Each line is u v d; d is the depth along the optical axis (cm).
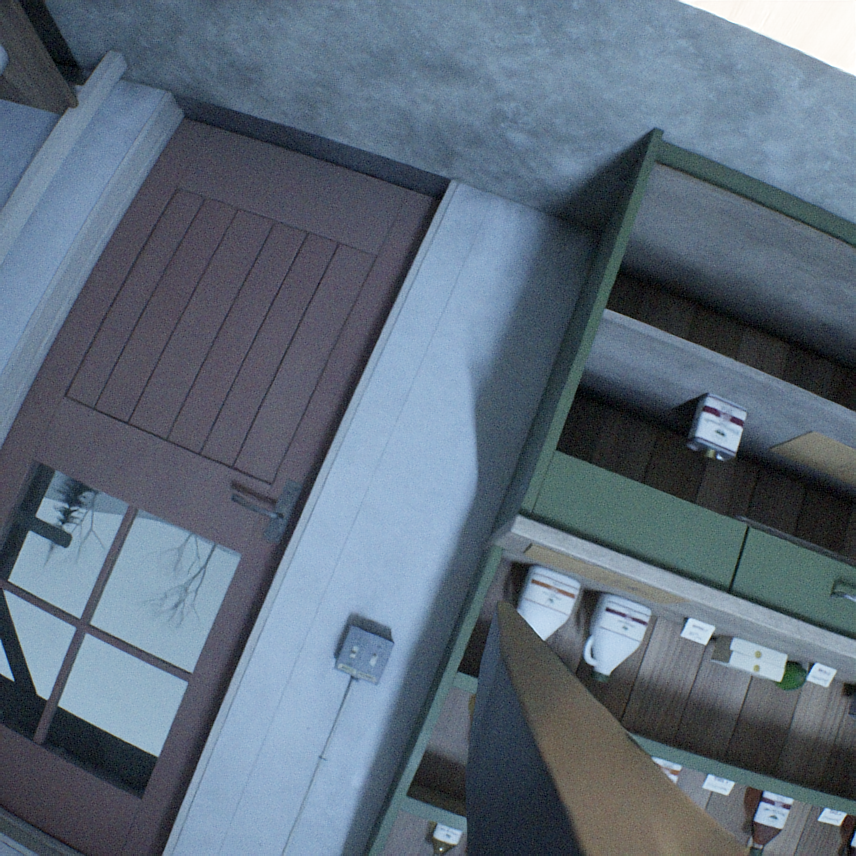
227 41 165.6
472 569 168.1
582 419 176.0
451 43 142.2
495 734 6.4
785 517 172.0
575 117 150.4
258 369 189.6
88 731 303.7
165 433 184.6
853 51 18.3
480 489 172.6
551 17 125.8
